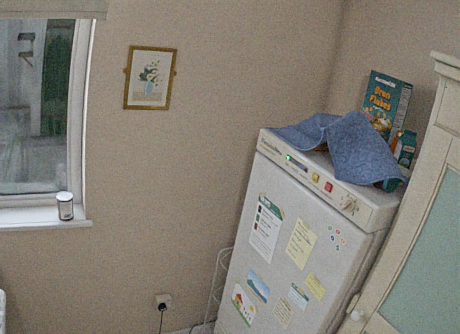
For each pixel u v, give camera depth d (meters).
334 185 0.903
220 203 1.729
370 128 0.890
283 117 1.680
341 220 0.884
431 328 0.661
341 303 0.952
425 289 0.693
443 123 0.667
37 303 1.455
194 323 2.074
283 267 1.109
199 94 1.419
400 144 1.087
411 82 1.280
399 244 0.767
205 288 1.963
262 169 1.198
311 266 0.989
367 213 0.804
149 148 1.419
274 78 1.556
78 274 1.508
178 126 1.439
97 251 1.507
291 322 1.071
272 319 1.167
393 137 1.218
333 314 0.937
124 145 1.359
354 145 0.920
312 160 0.992
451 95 0.639
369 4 1.417
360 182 0.878
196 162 1.558
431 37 1.151
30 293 1.413
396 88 1.157
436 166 0.672
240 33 1.379
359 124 0.903
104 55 1.163
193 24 1.270
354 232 0.842
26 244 1.309
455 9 1.025
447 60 0.594
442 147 0.655
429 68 1.187
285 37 1.485
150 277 1.728
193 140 1.502
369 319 0.839
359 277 0.902
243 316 1.345
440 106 0.670
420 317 0.695
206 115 1.478
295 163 1.036
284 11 1.422
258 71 1.501
